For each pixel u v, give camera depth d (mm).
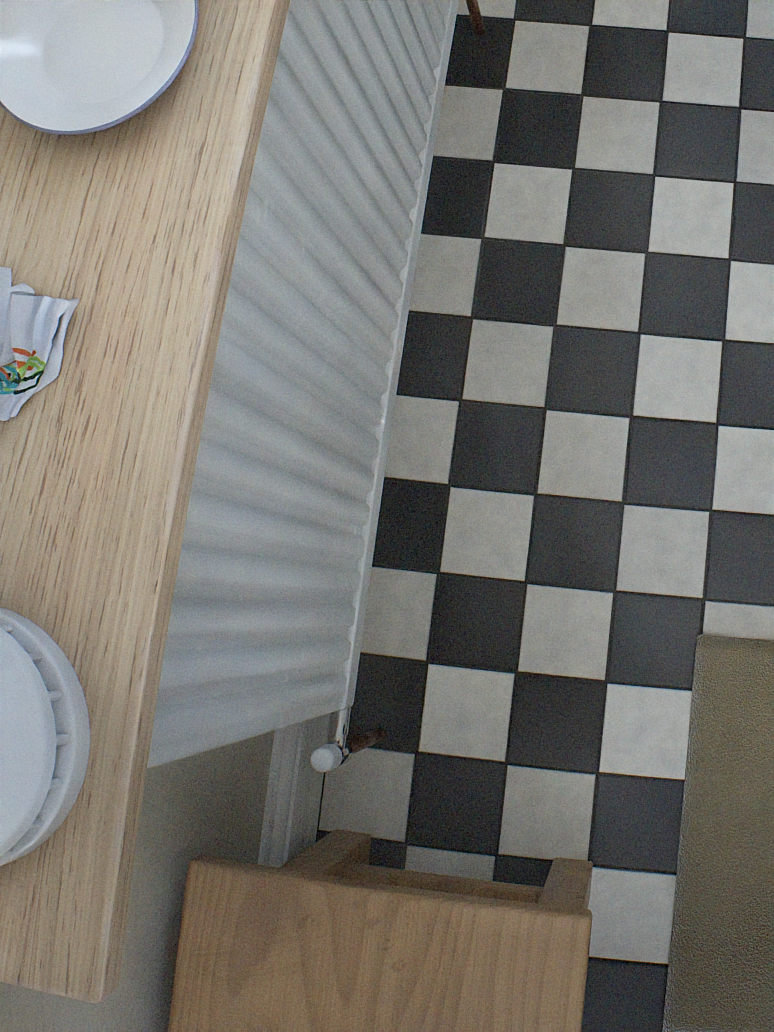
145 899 834
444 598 1354
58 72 554
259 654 846
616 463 1409
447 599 1354
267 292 827
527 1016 820
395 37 1125
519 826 1266
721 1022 1186
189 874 853
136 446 500
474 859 1253
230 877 853
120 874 443
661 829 1265
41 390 508
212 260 530
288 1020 816
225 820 1014
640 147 1548
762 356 1453
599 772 1289
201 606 727
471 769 1288
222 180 543
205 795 963
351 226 1028
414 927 843
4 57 544
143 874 831
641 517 1387
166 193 541
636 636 1340
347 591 1104
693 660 1330
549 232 1508
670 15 1615
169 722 678
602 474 1405
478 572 1365
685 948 1215
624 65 1588
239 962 830
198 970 827
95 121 530
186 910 843
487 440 1418
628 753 1295
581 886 1127
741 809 1267
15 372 507
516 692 1318
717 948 1214
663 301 1478
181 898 907
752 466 1407
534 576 1363
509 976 831
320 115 929
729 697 1310
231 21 571
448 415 1429
